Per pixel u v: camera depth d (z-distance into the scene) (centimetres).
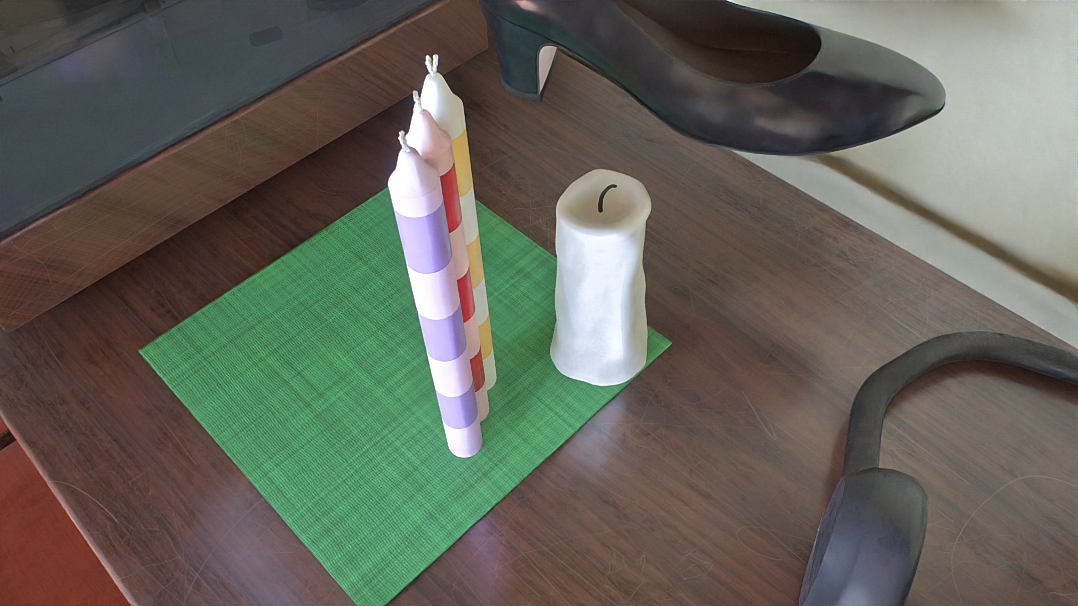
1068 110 45.6
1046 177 48.7
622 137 59.6
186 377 48.1
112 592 106.0
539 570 40.8
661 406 46.1
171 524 42.8
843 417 45.4
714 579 40.2
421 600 40.1
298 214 56.0
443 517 42.4
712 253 52.8
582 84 63.4
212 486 44.0
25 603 105.5
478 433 43.5
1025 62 45.8
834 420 45.3
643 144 59.1
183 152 49.1
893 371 44.4
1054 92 45.6
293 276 52.4
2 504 113.9
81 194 46.5
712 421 45.5
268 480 44.0
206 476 44.4
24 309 47.5
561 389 46.8
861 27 51.8
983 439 44.3
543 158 58.6
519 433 45.2
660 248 53.2
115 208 48.0
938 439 44.4
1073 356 45.4
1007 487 42.6
